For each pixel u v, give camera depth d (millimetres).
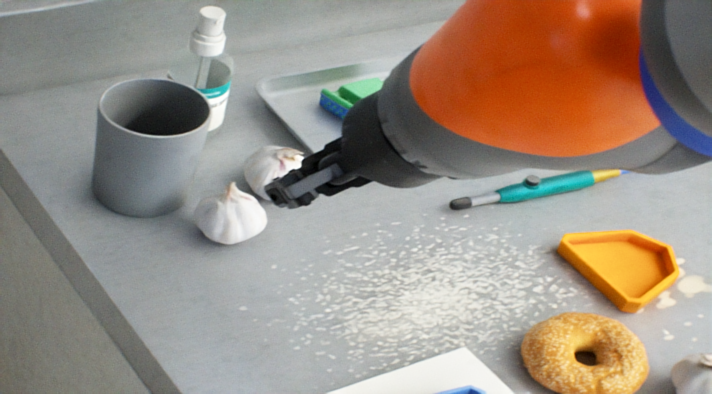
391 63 1505
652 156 969
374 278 1300
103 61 1426
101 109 1257
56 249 1306
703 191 1452
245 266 1288
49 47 1383
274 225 1330
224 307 1250
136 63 1446
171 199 1304
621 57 892
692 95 791
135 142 1246
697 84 782
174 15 1423
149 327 1221
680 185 1453
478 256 1339
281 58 1506
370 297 1283
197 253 1291
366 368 1224
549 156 953
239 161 1384
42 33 1368
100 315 1266
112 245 1283
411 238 1344
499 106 927
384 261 1317
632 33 895
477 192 1402
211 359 1207
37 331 1395
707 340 1304
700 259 1380
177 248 1291
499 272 1328
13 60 1376
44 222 1312
